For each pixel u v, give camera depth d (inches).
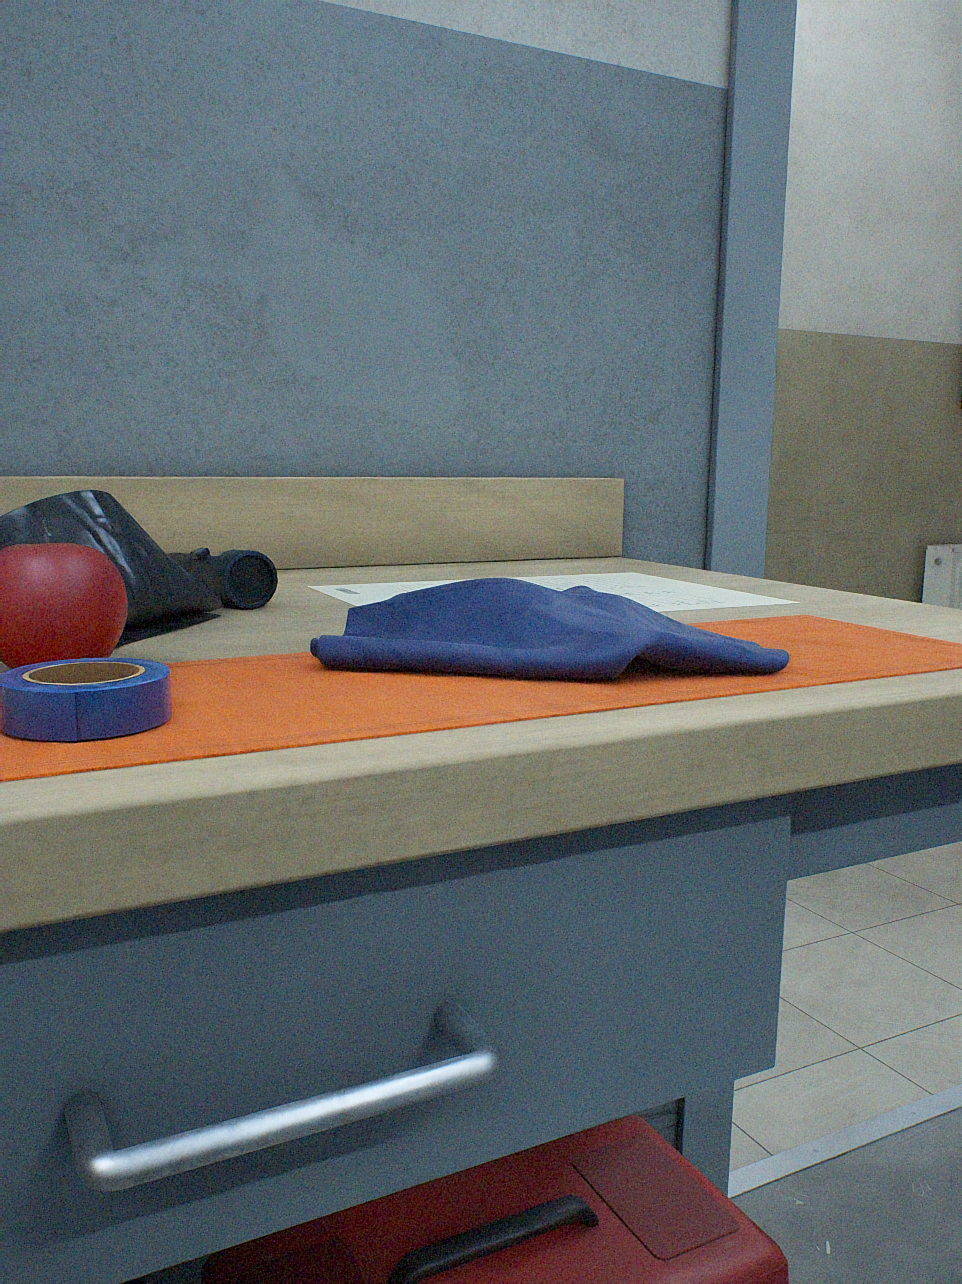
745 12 41.30
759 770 16.41
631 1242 31.09
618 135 40.11
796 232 116.36
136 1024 13.26
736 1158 58.96
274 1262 30.05
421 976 15.09
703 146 41.93
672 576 35.58
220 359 34.64
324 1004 14.44
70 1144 13.11
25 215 31.40
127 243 32.80
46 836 11.64
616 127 40.01
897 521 130.62
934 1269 51.02
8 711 14.24
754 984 18.23
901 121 120.80
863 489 127.11
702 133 41.82
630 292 41.44
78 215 32.05
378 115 35.78
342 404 36.78
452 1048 15.53
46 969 12.64
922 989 78.15
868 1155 59.36
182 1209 13.95
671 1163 34.49
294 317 35.54
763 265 43.63
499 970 15.70
